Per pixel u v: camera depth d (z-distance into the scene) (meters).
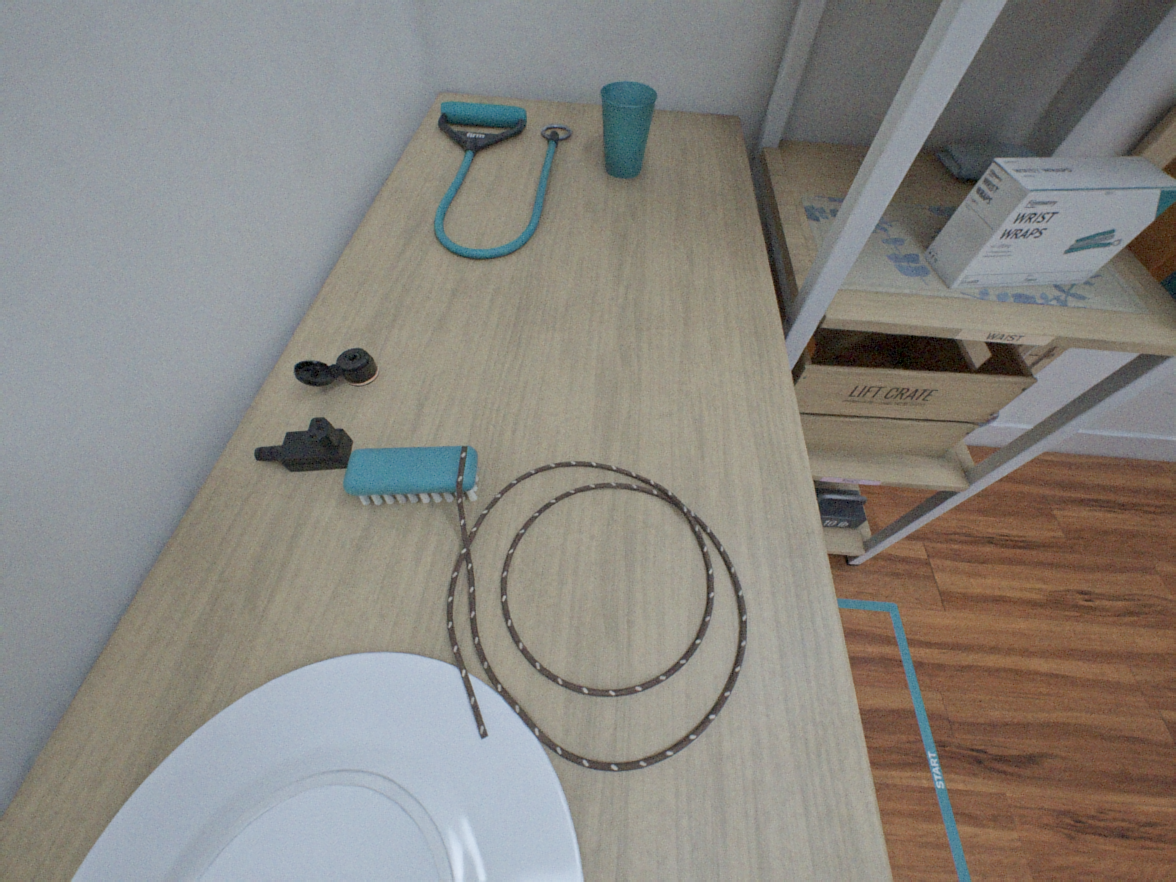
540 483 0.371
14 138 0.246
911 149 0.388
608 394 0.423
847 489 1.246
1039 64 0.677
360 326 0.457
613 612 0.320
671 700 0.292
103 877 0.233
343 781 0.247
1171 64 0.666
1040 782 0.992
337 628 0.307
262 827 0.238
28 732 0.273
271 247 0.434
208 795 0.250
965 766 1.002
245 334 0.411
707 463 0.388
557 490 0.368
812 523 0.362
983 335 0.543
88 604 0.301
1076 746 1.031
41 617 0.275
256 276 0.419
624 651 0.307
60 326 0.273
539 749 0.271
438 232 0.527
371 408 0.404
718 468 0.386
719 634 0.315
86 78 0.276
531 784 0.261
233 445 0.379
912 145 0.385
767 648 0.311
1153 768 1.014
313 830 0.239
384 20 0.596
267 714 0.273
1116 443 1.402
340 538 0.340
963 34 0.325
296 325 0.477
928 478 0.849
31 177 0.254
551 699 0.290
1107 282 0.592
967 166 0.698
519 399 0.416
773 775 0.273
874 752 1.010
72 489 0.286
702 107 0.752
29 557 0.267
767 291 0.510
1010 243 0.521
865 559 1.190
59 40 0.261
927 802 0.966
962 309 0.554
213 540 0.336
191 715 0.278
